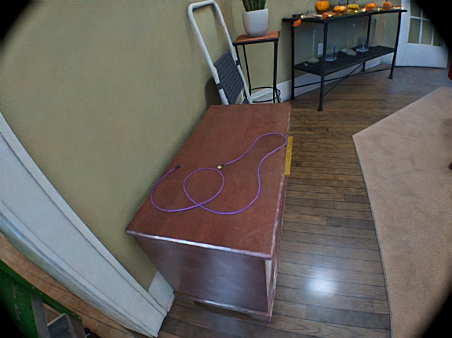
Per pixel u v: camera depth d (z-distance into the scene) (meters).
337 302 0.825
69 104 0.483
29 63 0.383
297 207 1.219
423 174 1.215
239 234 0.542
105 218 0.608
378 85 2.234
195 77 1.092
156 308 0.830
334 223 1.101
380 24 2.413
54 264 0.458
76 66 0.488
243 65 1.869
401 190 1.163
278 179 0.664
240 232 0.546
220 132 0.937
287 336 0.770
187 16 0.968
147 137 0.768
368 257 0.934
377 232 1.011
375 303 0.788
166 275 0.794
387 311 0.754
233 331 0.816
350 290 0.848
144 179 0.766
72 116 0.493
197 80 1.115
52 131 0.449
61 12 0.427
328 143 1.606
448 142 1.378
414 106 1.803
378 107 1.886
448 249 0.853
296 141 1.690
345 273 0.904
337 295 0.845
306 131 1.772
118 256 0.661
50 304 0.743
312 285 0.896
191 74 1.049
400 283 0.814
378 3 2.227
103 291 0.582
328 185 1.300
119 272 0.637
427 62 2.455
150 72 0.758
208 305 0.907
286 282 0.926
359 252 0.961
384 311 0.757
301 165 1.474
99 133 0.574
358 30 2.292
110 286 0.607
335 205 1.183
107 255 0.590
